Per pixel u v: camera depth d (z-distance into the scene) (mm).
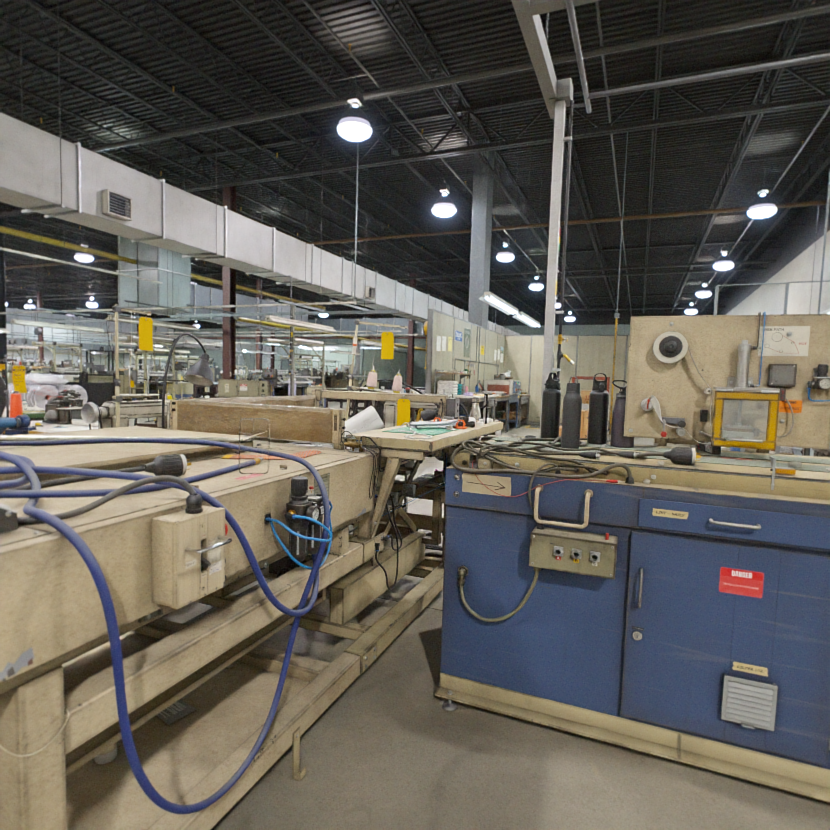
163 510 1056
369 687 2072
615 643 1753
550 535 1714
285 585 1521
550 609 1828
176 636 1210
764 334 1936
